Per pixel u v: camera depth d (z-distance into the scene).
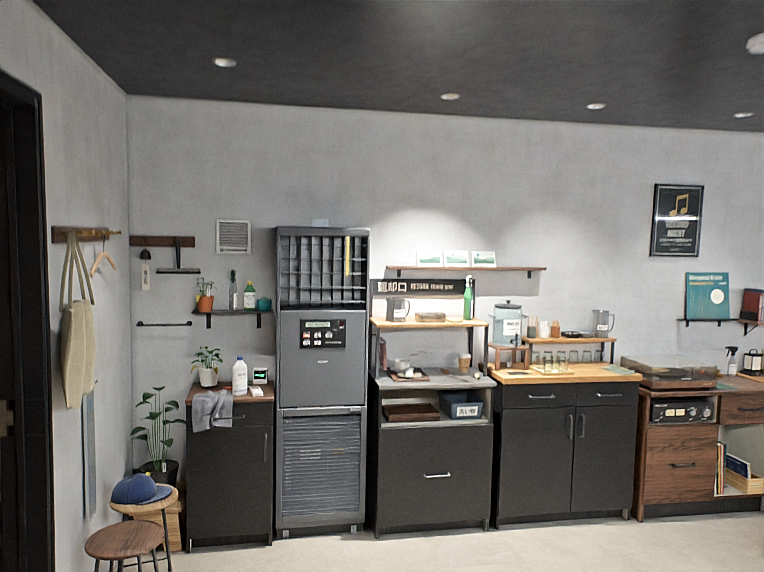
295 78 2.793
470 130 3.606
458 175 3.619
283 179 3.425
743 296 4.077
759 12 1.897
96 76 2.671
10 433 2.065
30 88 1.912
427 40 2.207
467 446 3.364
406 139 3.538
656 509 3.684
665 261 3.941
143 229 3.309
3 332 2.010
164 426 3.433
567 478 3.514
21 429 2.039
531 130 3.679
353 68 2.601
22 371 2.031
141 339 3.363
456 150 3.602
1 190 1.968
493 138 3.638
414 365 3.683
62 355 2.084
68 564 2.324
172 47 2.371
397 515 3.324
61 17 2.074
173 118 3.283
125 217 3.211
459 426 3.343
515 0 1.822
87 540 2.410
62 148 2.224
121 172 3.123
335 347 3.267
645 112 3.392
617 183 3.822
